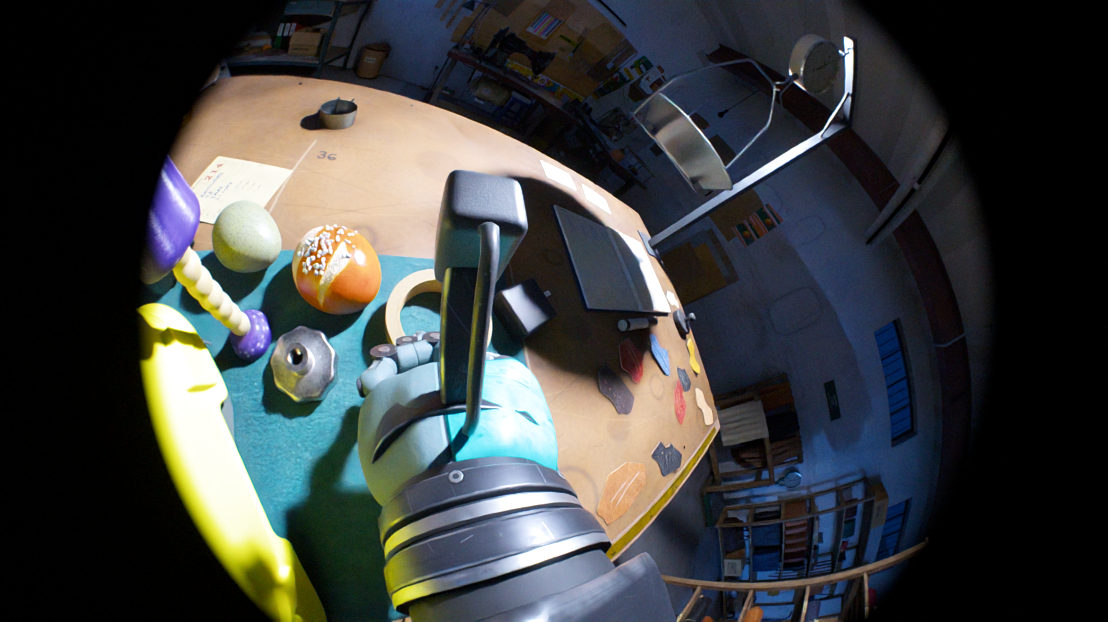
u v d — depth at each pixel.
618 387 0.348
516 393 0.079
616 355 0.379
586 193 0.597
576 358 0.316
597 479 0.249
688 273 2.768
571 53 1.706
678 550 1.316
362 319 0.158
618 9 1.167
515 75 1.263
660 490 0.311
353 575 0.054
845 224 1.348
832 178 1.370
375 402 0.061
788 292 1.920
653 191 3.230
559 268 0.374
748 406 1.785
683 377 0.525
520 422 0.066
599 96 2.320
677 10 1.086
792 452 1.525
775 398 1.790
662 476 0.329
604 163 1.758
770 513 1.498
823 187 1.484
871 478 0.747
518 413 0.069
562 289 0.357
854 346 1.301
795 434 1.563
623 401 0.342
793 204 1.807
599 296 0.403
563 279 0.369
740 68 1.401
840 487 1.016
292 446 0.078
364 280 0.139
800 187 1.707
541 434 0.072
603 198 0.674
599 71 1.984
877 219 0.778
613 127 2.039
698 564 1.372
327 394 0.115
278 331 0.099
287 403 0.088
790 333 1.884
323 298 0.117
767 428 1.618
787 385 1.722
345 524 0.078
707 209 0.605
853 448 1.072
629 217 0.764
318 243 0.109
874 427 0.934
